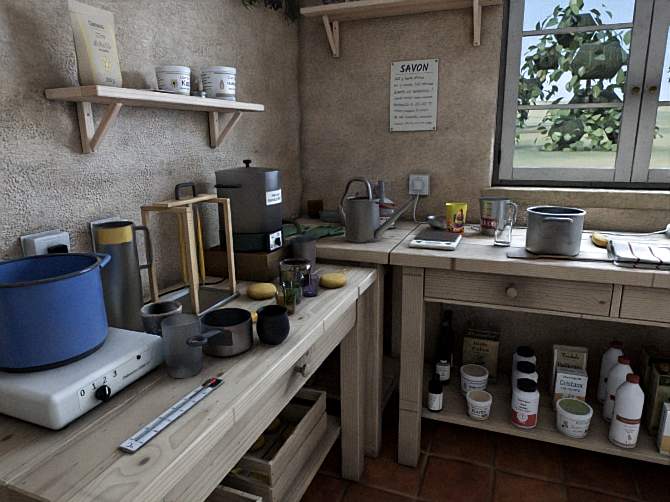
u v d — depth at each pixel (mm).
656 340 1895
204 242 1599
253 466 1256
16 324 725
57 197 1067
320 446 1546
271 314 1040
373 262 1585
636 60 1767
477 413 1699
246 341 962
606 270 1324
